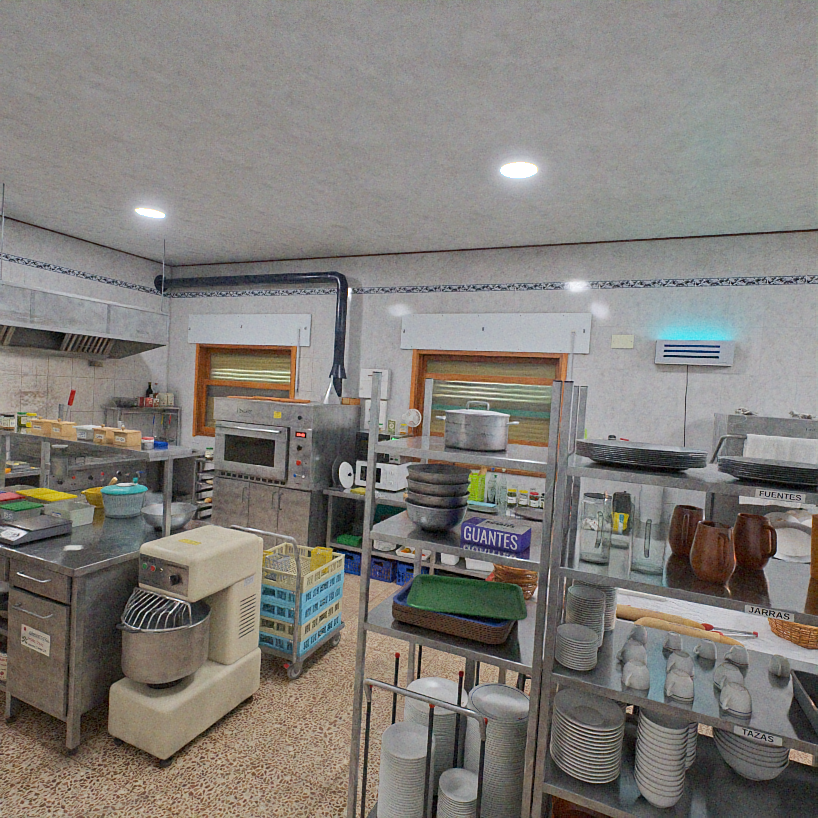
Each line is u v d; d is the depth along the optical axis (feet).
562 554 5.682
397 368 17.548
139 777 7.498
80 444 9.358
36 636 8.010
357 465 16.661
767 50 6.577
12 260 16.293
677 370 14.101
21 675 8.185
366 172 11.078
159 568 8.135
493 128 8.921
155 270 21.060
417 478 6.149
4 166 11.993
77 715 7.858
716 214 12.241
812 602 4.698
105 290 19.172
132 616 8.352
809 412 12.917
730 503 13.352
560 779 5.411
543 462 5.350
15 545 8.429
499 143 9.440
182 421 21.644
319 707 9.379
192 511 9.874
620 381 14.692
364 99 8.268
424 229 14.752
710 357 13.743
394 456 16.065
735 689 4.827
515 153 9.790
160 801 7.100
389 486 16.177
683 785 5.080
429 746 5.893
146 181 12.382
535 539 6.216
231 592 8.758
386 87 7.901
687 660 5.372
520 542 5.614
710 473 5.294
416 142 9.597
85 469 16.431
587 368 15.051
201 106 8.790
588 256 14.997
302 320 19.003
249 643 9.240
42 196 13.938
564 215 12.933
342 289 17.631
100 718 8.718
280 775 7.702
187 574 7.891
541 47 6.783
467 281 16.497
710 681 5.322
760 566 5.511
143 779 7.466
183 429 21.627
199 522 10.432
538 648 5.349
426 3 6.136
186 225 15.802
